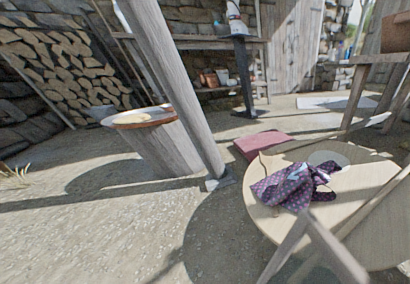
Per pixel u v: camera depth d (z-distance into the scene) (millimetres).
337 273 131
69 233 589
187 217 631
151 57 406
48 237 578
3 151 1131
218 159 714
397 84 1131
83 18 1440
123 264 487
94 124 1670
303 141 734
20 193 802
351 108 780
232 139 1287
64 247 542
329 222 358
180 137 746
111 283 444
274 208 391
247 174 529
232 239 543
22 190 822
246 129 1476
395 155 972
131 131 642
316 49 2784
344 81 3098
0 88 1272
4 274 476
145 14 353
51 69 1327
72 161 1073
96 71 1436
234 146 1173
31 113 1447
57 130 1601
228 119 1779
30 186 849
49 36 1229
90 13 1450
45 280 457
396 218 360
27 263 501
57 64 1327
